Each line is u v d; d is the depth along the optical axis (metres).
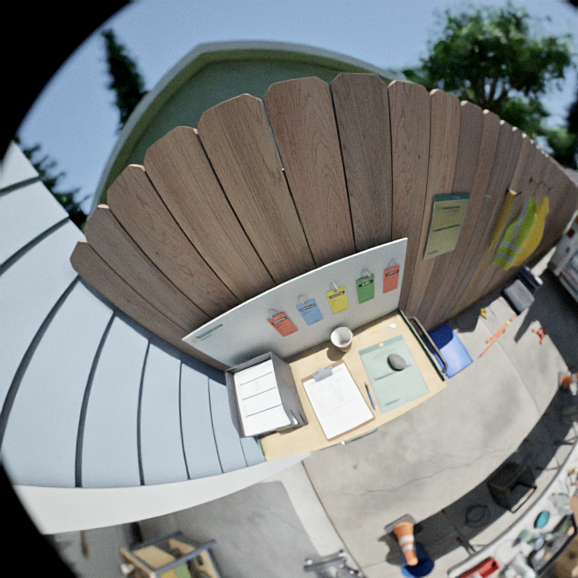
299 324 0.654
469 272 1.062
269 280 0.496
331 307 0.653
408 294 0.925
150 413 0.243
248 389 0.598
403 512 0.762
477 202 0.547
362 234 0.508
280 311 0.556
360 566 0.418
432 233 0.601
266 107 0.148
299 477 1.046
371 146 0.292
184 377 0.477
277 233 0.394
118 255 0.157
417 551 0.416
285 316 0.579
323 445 0.577
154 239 0.214
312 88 0.142
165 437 0.249
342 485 0.990
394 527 0.668
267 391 0.589
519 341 1.406
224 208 0.277
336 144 0.267
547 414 0.808
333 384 0.723
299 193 0.337
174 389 0.392
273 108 0.155
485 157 0.358
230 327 0.502
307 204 0.368
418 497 0.828
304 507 0.859
